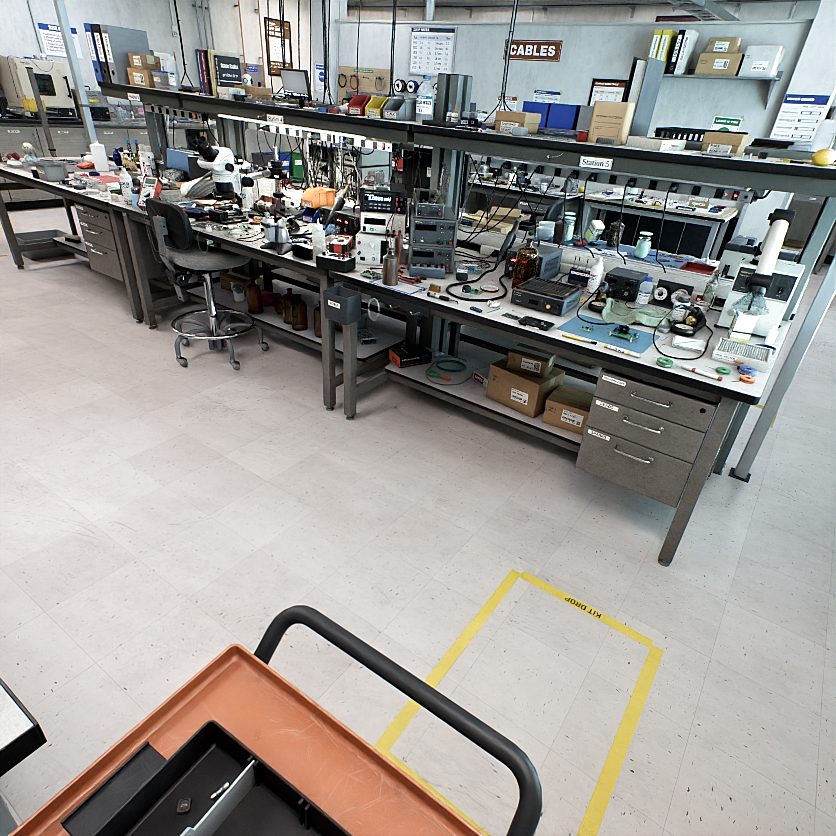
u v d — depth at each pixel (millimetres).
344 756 661
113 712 1562
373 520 2306
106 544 2095
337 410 3066
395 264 2382
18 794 1385
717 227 4526
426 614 1912
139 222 3719
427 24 5837
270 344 3764
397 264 2392
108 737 1505
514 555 2189
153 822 591
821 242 2199
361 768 651
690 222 4630
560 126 2802
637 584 2105
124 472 2469
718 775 1533
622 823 1414
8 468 2442
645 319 2192
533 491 2555
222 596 1921
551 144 2339
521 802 606
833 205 2137
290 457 2651
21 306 4006
